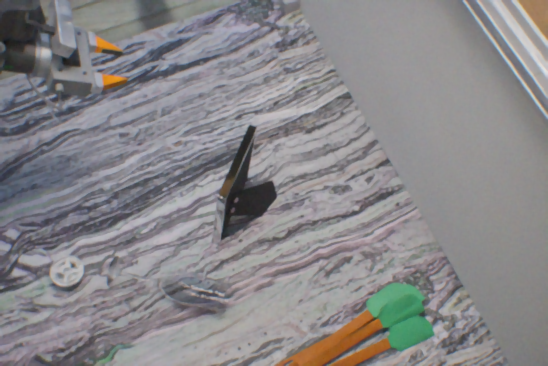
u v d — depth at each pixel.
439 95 1.376
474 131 1.304
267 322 1.546
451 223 1.526
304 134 1.745
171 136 1.742
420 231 1.636
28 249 1.617
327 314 1.554
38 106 1.778
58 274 1.570
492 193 1.323
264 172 1.700
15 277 1.589
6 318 1.550
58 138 1.740
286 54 1.845
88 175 1.697
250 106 1.779
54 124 1.756
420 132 1.508
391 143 1.668
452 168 1.433
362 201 1.668
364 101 1.727
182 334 1.535
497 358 1.513
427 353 1.518
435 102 1.401
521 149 1.185
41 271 1.595
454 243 1.547
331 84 1.806
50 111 1.772
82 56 1.278
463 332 1.537
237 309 1.558
